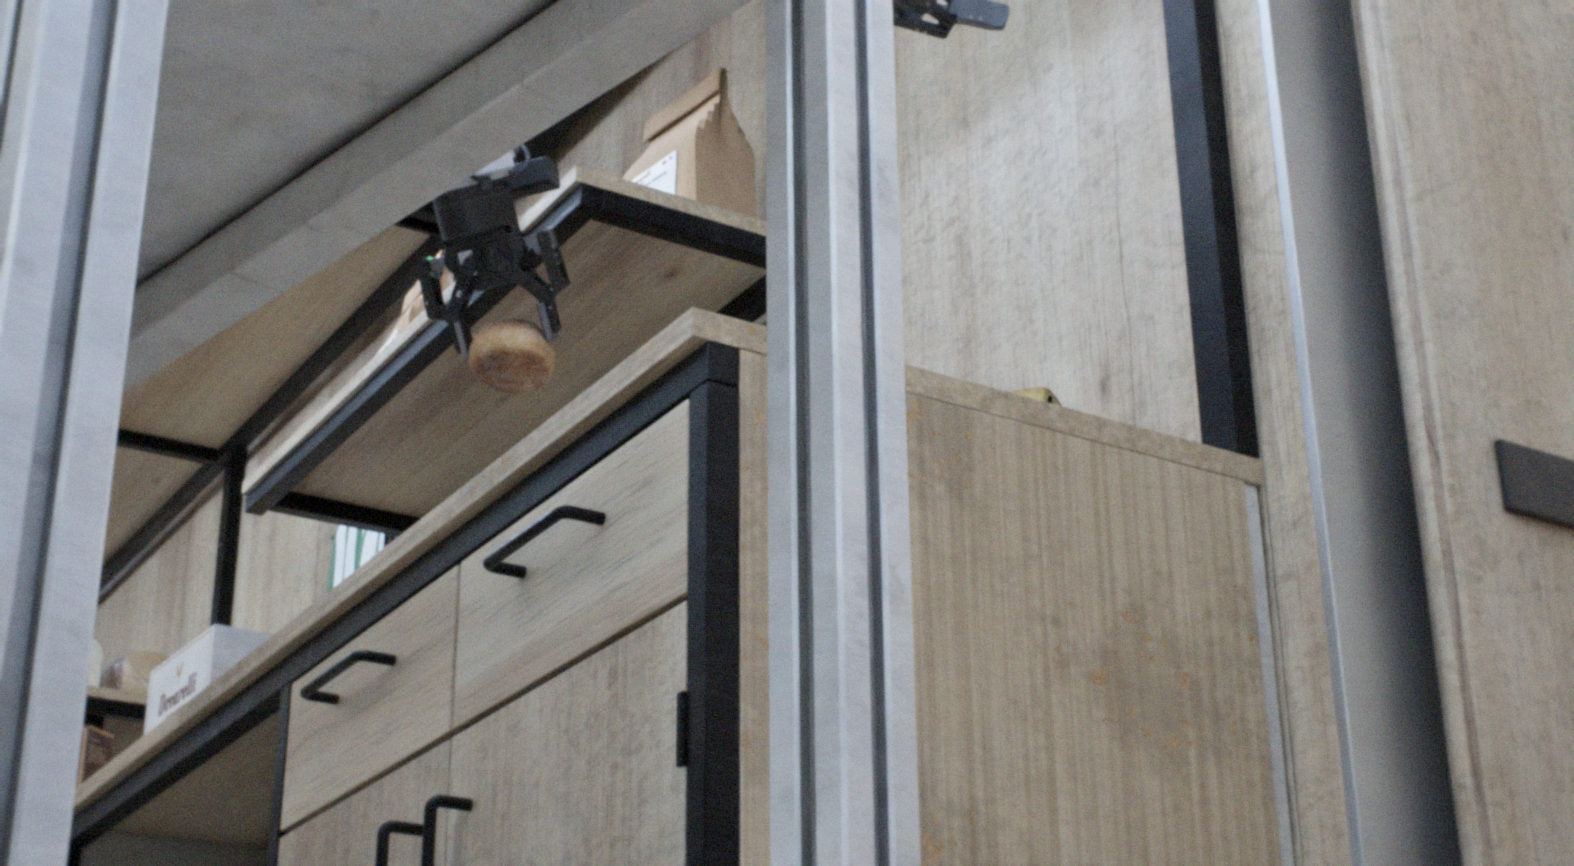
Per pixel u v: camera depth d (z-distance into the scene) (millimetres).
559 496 1727
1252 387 1849
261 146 1246
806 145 938
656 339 1611
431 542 1918
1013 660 1615
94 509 644
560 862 1598
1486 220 1891
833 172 922
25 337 645
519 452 1778
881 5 978
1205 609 1733
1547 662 1735
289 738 2133
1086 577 1680
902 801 838
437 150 1177
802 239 933
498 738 1731
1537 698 1714
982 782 1563
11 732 614
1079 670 1645
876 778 842
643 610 1569
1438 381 1787
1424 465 1766
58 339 660
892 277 927
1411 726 1717
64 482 640
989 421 1683
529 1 1123
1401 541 1785
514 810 1680
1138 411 1973
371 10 1129
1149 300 1992
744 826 1449
